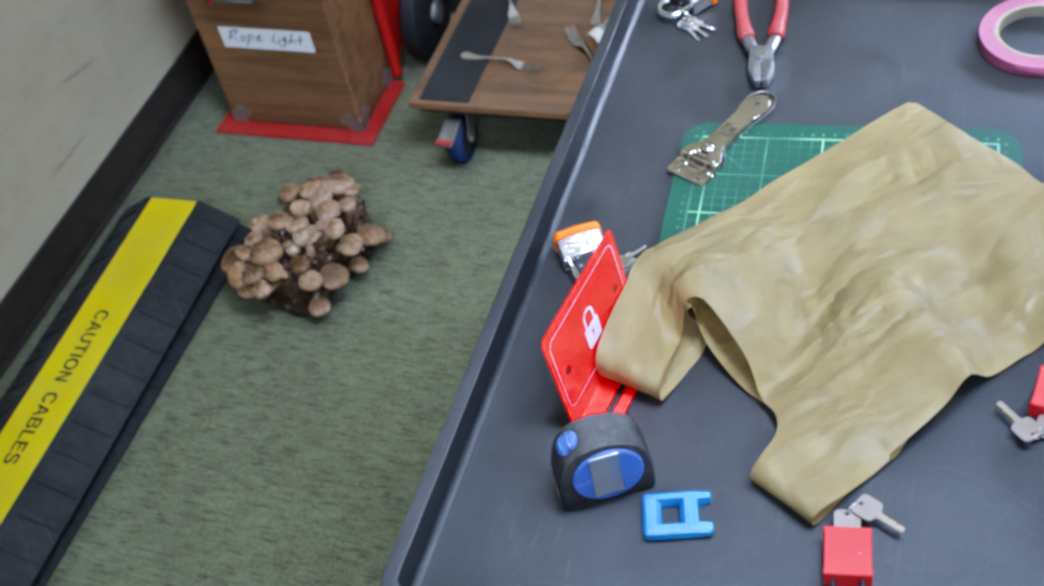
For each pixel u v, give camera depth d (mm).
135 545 2084
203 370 2315
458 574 953
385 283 2391
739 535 939
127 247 2428
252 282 2274
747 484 967
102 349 2260
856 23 1307
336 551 2017
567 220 1183
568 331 991
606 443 929
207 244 2437
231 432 2210
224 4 2535
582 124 1238
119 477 2182
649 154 1225
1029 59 1213
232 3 2527
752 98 1238
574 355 1005
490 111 2430
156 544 2079
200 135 2770
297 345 2321
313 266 2315
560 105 2398
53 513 2074
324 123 2703
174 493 2142
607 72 1302
